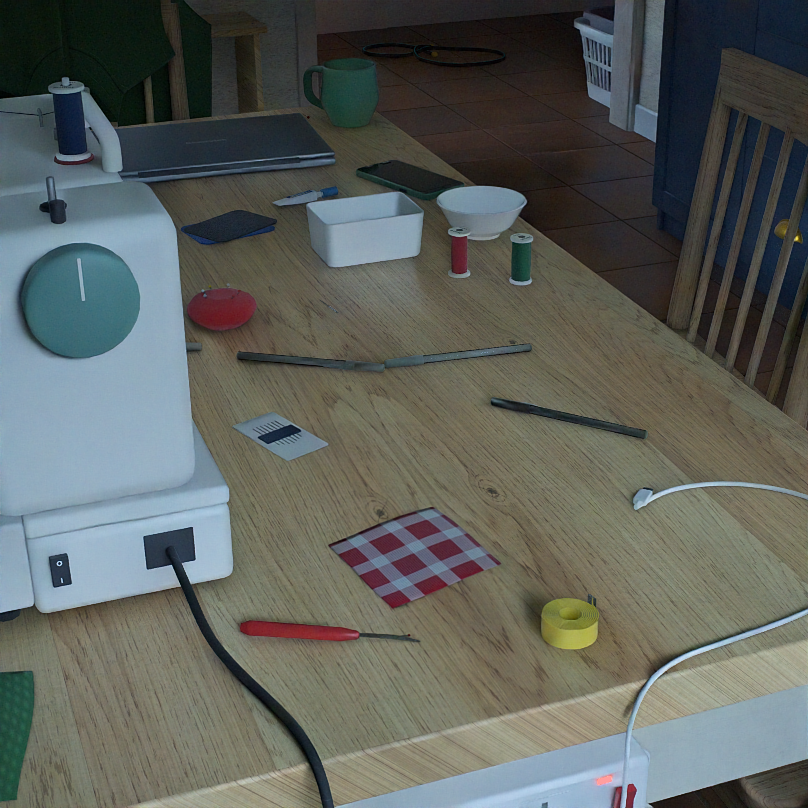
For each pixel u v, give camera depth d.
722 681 0.994
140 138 2.079
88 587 1.034
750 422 1.305
